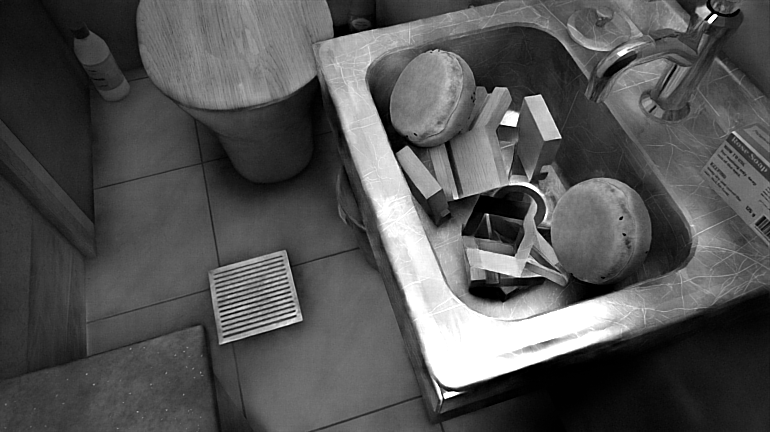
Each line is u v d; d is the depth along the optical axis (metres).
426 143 0.574
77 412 0.695
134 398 0.703
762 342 0.569
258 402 1.208
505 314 0.559
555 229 0.562
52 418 0.691
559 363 0.416
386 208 0.481
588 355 0.425
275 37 1.155
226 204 1.486
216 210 1.476
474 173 0.576
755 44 0.486
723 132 0.523
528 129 0.620
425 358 0.412
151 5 1.221
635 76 0.565
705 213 0.476
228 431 0.800
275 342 1.280
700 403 0.696
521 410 1.193
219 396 0.797
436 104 0.547
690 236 0.471
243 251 1.409
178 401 0.700
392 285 0.477
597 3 0.628
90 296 1.347
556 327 0.423
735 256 0.454
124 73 1.758
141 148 1.593
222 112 1.099
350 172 0.583
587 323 0.425
